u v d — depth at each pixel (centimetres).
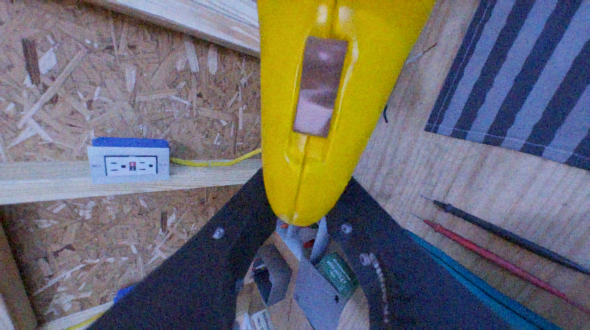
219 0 32.2
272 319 57.4
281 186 6.9
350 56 5.6
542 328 17.3
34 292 40.7
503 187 19.1
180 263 5.8
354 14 5.3
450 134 22.4
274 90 6.5
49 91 31.0
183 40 37.8
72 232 40.3
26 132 31.4
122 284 50.8
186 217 53.2
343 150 6.4
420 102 24.9
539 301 17.4
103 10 30.8
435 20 23.4
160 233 51.0
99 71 33.2
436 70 23.4
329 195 6.9
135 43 34.3
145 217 47.2
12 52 27.6
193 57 39.8
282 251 52.2
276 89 6.4
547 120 16.8
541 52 17.0
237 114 49.6
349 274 32.9
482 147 20.3
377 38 5.6
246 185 8.9
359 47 5.6
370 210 7.7
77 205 38.9
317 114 6.0
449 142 22.6
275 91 6.5
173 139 43.8
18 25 27.0
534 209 17.6
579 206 15.7
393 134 27.8
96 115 35.2
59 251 40.3
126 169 33.0
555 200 16.6
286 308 51.2
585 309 15.3
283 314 52.4
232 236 6.7
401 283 5.4
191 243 6.4
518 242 17.8
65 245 40.5
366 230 6.9
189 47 38.7
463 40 21.2
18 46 27.7
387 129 28.5
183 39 37.7
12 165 30.7
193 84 41.7
